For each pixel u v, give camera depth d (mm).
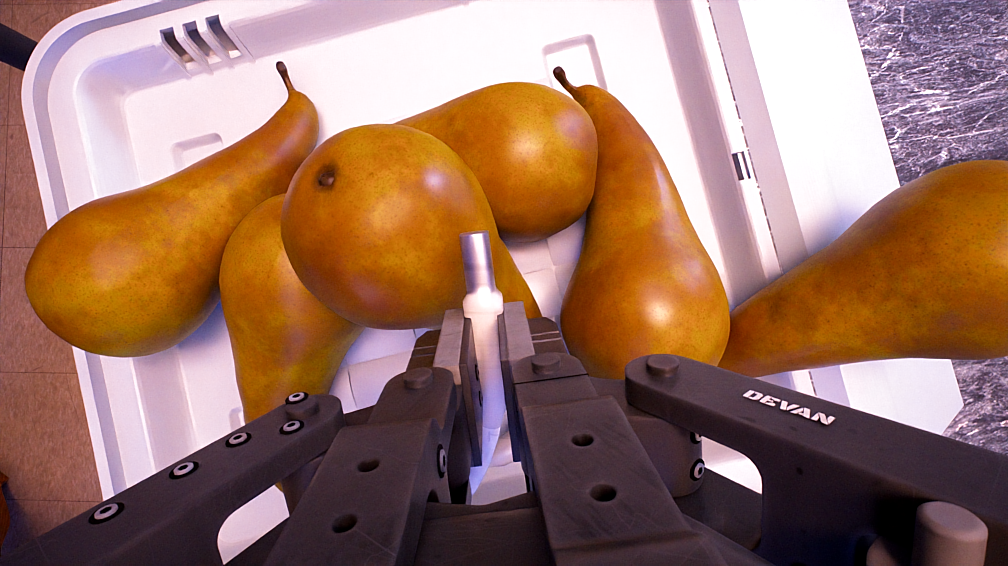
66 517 1246
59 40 234
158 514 62
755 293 200
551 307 233
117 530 61
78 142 229
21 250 1277
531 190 175
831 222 208
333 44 245
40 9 1297
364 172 131
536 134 171
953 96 460
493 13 242
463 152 178
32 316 1269
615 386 89
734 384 76
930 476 53
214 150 251
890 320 161
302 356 188
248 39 236
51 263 174
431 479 62
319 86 245
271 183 211
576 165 177
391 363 234
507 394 98
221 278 185
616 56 238
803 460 61
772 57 210
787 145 209
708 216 233
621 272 176
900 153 461
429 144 141
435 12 243
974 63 461
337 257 131
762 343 186
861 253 166
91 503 1244
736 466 210
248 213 189
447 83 242
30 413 1260
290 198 140
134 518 62
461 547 53
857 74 254
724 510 78
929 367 237
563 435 59
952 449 57
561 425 61
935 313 152
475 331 121
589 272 187
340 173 134
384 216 129
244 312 179
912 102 462
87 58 230
